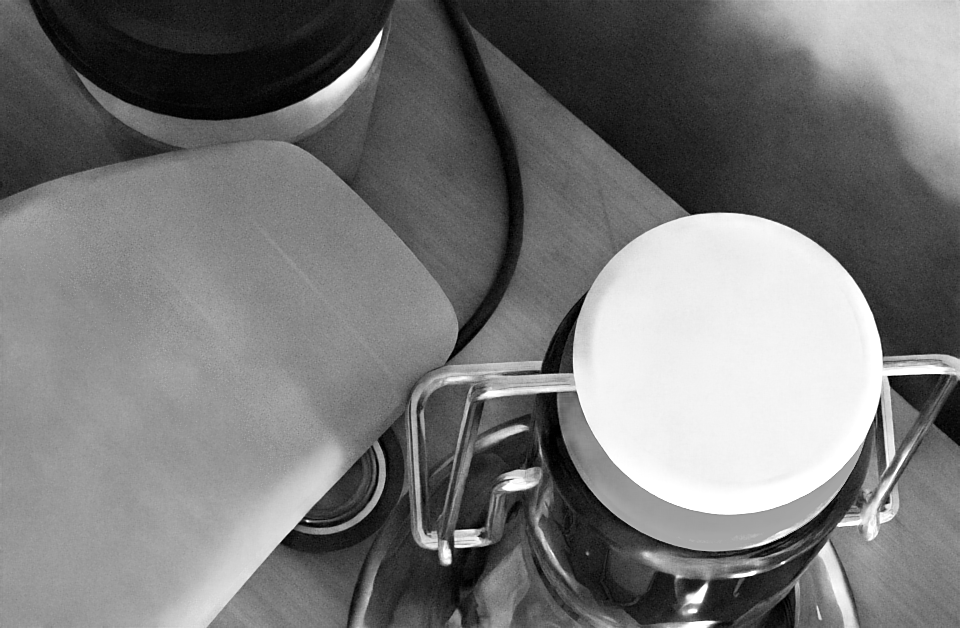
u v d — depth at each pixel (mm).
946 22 473
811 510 186
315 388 255
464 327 468
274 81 376
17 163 473
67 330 241
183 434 242
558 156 485
